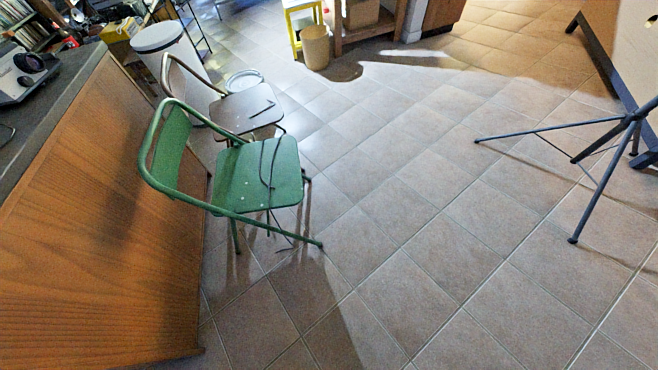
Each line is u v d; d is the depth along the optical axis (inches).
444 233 43.55
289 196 33.78
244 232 51.11
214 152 67.86
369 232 46.18
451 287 38.46
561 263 37.68
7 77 24.49
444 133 57.06
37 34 103.05
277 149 39.71
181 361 39.22
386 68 76.55
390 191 50.54
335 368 35.15
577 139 49.76
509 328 34.26
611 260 36.80
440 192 48.37
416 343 35.15
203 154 68.21
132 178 33.27
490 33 77.48
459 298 37.41
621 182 43.18
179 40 57.98
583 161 46.76
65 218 22.87
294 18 113.37
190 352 35.70
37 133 22.20
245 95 50.98
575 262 37.43
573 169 46.18
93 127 28.90
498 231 42.10
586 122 37.97
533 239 40.37
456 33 81.05
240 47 105.40
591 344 31.82
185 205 45.56
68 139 25.28
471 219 44.14
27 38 97.89
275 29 109.91
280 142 40.56
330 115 68.16
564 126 40.30
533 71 63.77
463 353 33.59
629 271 35.63
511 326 34.35
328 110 69.60
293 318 39.94
